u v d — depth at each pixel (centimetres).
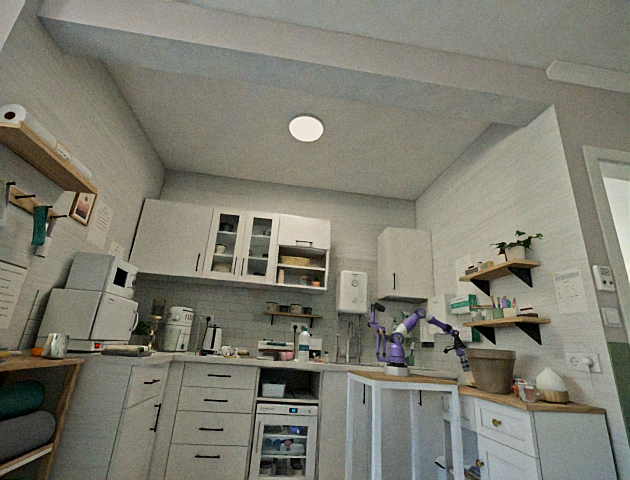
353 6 154.1
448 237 266.1
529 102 172.5
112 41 153.9
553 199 165.6
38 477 133.6
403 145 254.2
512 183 197.0
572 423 124.6
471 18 155.7
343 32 167.0
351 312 277.2
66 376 146.2
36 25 144.7
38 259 160.4
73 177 158.3
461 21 157.4
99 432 147.0
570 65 175.1
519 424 128.6
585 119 171.6
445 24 159.4
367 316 293.4
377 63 163.5
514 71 175.7
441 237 277.8
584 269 144.8
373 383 156.9
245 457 200.1
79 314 165.2
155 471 191.5
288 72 164.3
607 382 130.1
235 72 166.6
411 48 170.3
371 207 333.9
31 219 153.3
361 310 276.9
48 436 133.4
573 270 150.1
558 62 174.0
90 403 150.1
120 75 205.0
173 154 289.2
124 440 153.0
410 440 216.1
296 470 209.3
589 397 136.7
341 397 218.6
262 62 159.5
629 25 153.8
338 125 236.7
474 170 238.8
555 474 117.9
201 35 153.4
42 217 150.9
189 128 251.9
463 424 163.4
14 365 110.8
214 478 194.5
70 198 179.5
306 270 281.3
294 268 277.1
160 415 200.8
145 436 180.1
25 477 138.4
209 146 273.5
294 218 283.2
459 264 245.6
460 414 167.9
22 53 138.9
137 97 222.9
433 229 294.1
